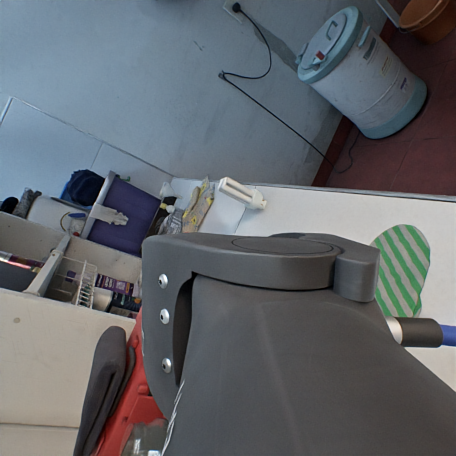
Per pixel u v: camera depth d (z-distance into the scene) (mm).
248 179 1615
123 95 1286
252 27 1462
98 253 1091
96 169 1299
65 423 583
